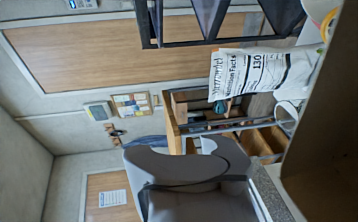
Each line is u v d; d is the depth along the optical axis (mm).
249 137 2107
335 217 75
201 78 2356
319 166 95
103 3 1572
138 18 1068
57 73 1998
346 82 65
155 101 2527
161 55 2046
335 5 311
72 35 1731
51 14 1564
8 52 1723
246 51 401
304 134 76
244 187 136
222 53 394
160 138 3088
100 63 1997
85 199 2619
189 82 2373
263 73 426
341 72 61
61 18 1590
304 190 85
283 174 88
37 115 2373
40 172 2653
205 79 2378
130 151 200
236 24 1913
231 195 126
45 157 2858
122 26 1748
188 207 116
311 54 417
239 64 411
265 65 415
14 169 2176
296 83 470
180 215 111
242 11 1803
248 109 2640
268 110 2186
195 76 2339
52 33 1686
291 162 86
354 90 69
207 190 132
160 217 119
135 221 2421
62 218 2434
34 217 2301
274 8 1432
